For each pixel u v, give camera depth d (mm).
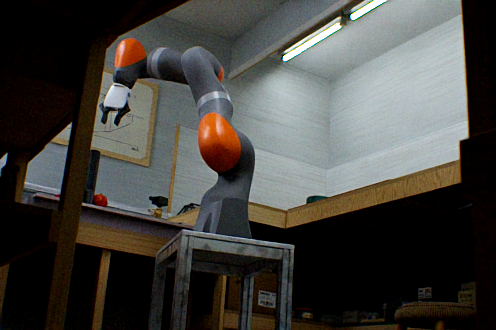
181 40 3826
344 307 3824
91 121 1337
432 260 3340
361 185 3919
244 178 2284
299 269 3935
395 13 3615
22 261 3003
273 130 4073
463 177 749
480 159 734
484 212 736
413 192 2391
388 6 3554
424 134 3600
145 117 3558
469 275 3120
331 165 4252
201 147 2246
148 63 2618
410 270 3426
